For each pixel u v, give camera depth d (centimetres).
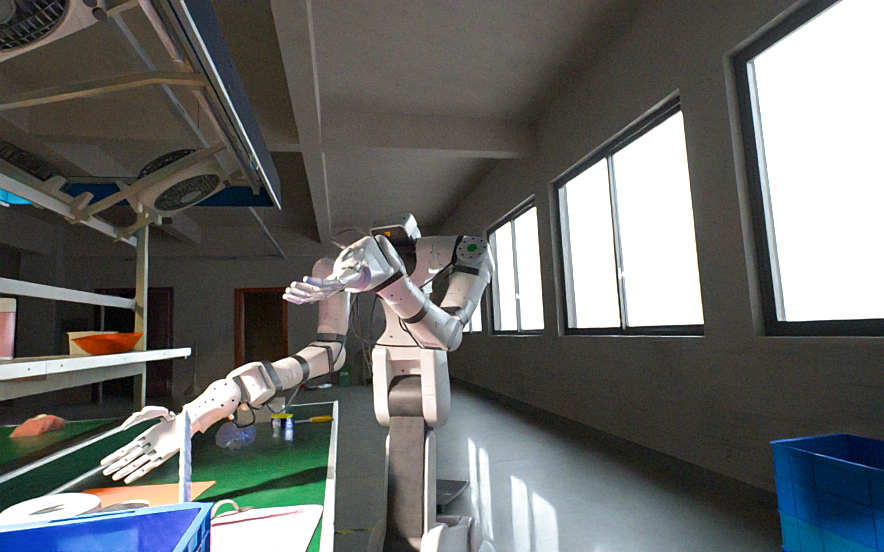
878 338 216.1
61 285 974.8
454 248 138.4
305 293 80.5
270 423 211.6
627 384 406.9
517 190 645.3
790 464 197.6
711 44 308.2
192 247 1035.1
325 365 143.6
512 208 665.2
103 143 494.2
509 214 695.3
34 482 135.1
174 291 1026.8
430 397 139.0
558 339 534.0
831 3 241.6
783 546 200.9
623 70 402.6
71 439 189.3
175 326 1019.3
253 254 1059.6
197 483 126.3
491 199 754.8
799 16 257.6
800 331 260.9
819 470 185.7
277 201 261.6
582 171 490.1
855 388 226.3
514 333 689.9
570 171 512.5
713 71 307.1
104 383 1080.6
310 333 1074.9
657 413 369.0
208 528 67.0
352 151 545.9
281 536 90.2
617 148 435.8
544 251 565.1
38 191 170.6
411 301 113.2
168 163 216.2
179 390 1006.7
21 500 119.6
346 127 531.9
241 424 178.3
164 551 65.6
